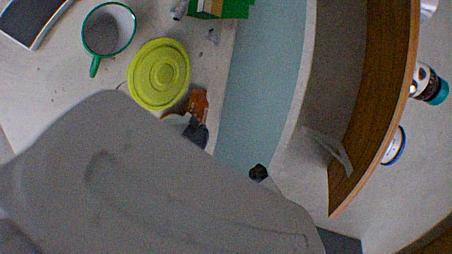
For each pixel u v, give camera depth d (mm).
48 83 95
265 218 64
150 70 245
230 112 490
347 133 260
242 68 424
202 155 73
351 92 247
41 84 83
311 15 245
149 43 217
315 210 367
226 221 52
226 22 387
